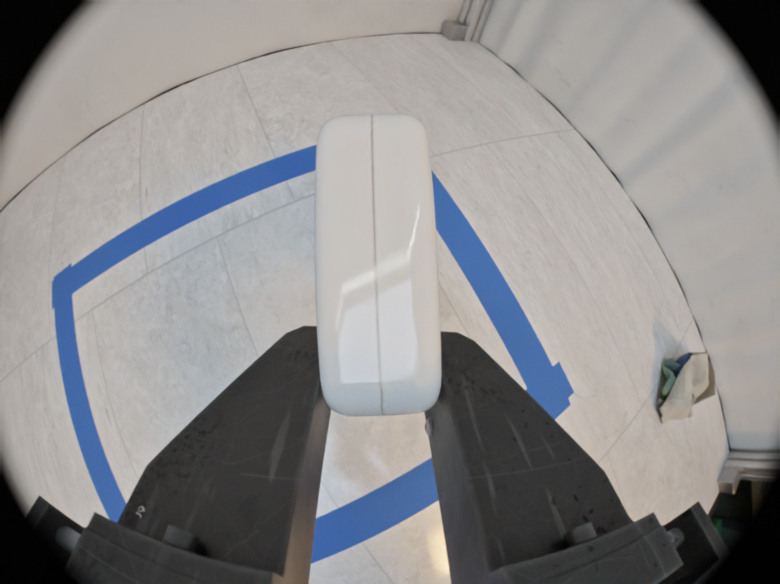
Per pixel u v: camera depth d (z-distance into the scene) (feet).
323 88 1.057
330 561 0.554
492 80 1.287
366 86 1.095
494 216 0.950
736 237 0.681
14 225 0.624
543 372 0.801
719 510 1.624
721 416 0.877
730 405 0.842
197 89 0.988
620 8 0.623
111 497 0.474
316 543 0.567
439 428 0.228
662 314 0.973
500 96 1.236
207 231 0.783
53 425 0.483
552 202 1.030
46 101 0.503
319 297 0.206
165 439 0.583
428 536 0.612
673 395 0.744
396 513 0.625
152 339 0.659
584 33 0.871
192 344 0.679
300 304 0.761
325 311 0.203
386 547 0.588
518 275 0.891
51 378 0.529
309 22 1.056
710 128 0.598
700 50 0.442
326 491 0.621
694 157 0.741
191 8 0.665
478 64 1.335
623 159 1.118
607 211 1.092
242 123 0.938
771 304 0.564
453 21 1.331
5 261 0.570
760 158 0.441
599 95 1.028
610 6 0.655
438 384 0.211
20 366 0.493
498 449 0.170
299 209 0.849
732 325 0.798
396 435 0.693
